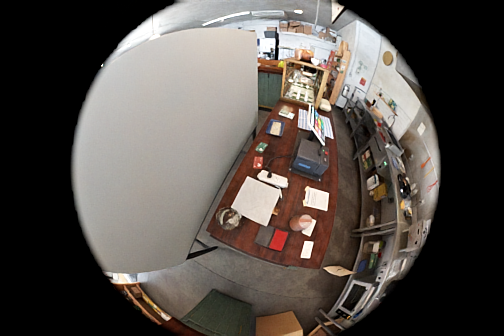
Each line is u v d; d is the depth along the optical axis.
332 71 2.581
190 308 0.521
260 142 0.781
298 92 1.104
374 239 0.767
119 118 0.106
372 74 1.170
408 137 0.541
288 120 0.912
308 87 1.259
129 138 0.156
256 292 0.839
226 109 0.543
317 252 0.421
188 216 0.501
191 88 0.288
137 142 0.185
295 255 0.428
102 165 0.084
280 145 0.765
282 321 0.401
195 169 0.478
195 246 1.151
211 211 1.413
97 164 0.067
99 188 0.073
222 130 0.587
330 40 1.844
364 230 0.941
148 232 0.250
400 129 0.736
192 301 0.631
